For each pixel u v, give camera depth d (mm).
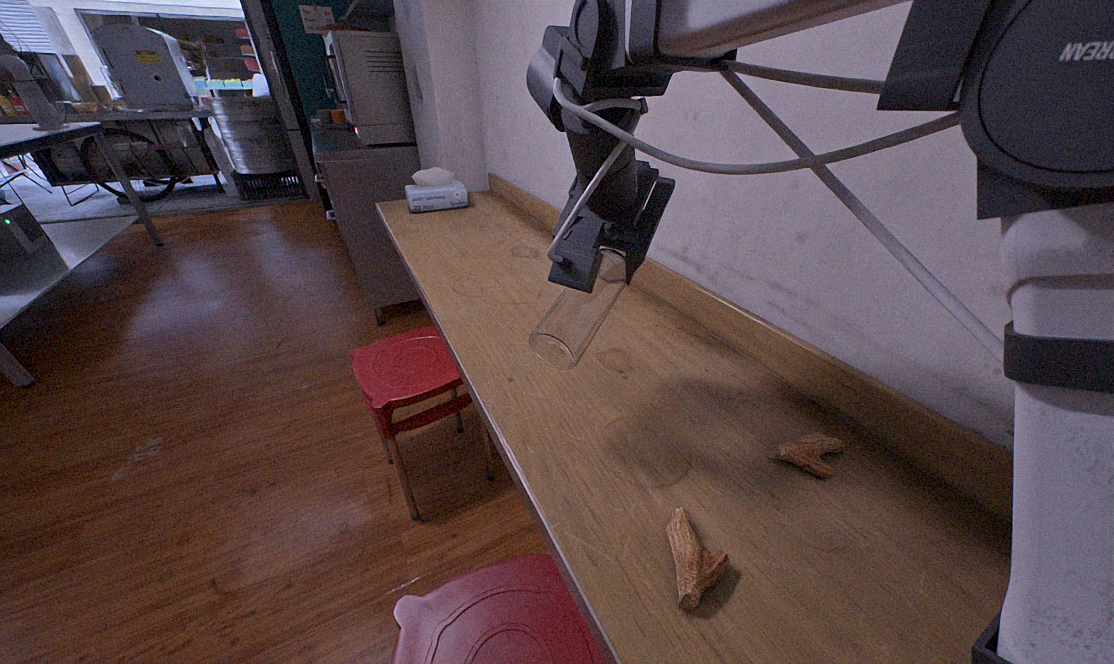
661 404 502
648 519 372
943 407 407
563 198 996
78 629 954
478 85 1309
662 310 703
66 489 1273
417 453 1402
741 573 332
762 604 313
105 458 1376
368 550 1116
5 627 956
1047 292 126
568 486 402
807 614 307
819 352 495
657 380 542
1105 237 111
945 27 117
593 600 315
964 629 300
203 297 2362
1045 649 150
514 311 697
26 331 2043
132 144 3718
